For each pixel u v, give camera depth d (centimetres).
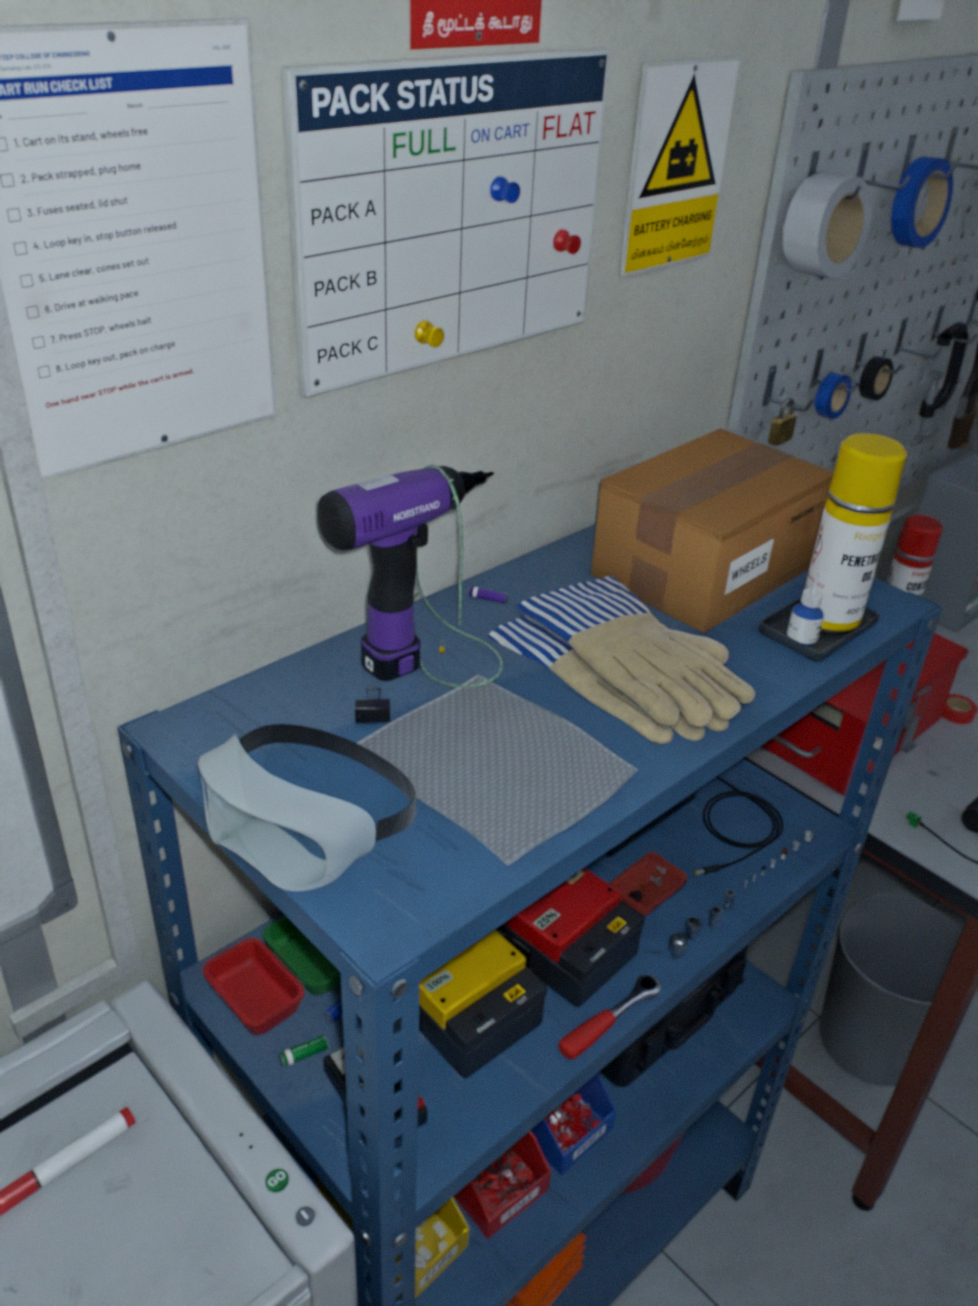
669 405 138.1
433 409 110.5
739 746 102.4
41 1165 91.9
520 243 106.2
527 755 98.4
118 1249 88.3
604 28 103.5
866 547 110.5
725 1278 178.4
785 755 163.8
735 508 114.2
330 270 92.7
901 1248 183.8
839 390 155.6
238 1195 92.4
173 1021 103.7
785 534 119.9
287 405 98.0
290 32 82.8
